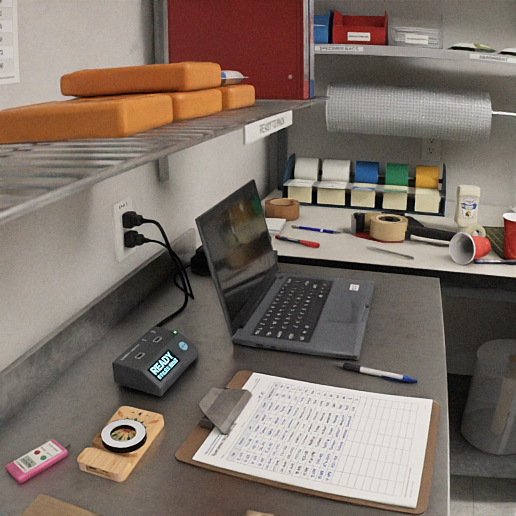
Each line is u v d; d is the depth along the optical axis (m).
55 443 0.625
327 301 1.028
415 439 0.633
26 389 0.718
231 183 1.608
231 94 0.676
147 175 1.083
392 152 1.863
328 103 1.631
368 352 0.863
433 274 1.213
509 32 1.575
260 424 0.681
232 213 0.976
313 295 1.055
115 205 0.960
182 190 1.263
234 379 0.791
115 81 0.560
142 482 0.580
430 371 0.797
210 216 0.884
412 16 1.668
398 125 1.589
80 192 0.856
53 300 0.809
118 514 0.528
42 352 0.754
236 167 1.639
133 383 0.757
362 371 0.799
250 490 0.570
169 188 1.192
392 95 1.568
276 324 0.940
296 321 0.948
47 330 0.798
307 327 0.926
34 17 0.672
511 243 1.235
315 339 0.886
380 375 0.786
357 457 0.609
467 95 1.520
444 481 0.562
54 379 0.788
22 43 0.659
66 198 0.819
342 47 1.493
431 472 0.576
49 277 0.794
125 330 0.950
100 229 0.929
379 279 1.159
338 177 1.801
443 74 1.707
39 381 0.749
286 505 0.546
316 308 0.997
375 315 0.992
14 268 0.710
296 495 0.560
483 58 1.371
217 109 0.624
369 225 1.495
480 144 1.749
